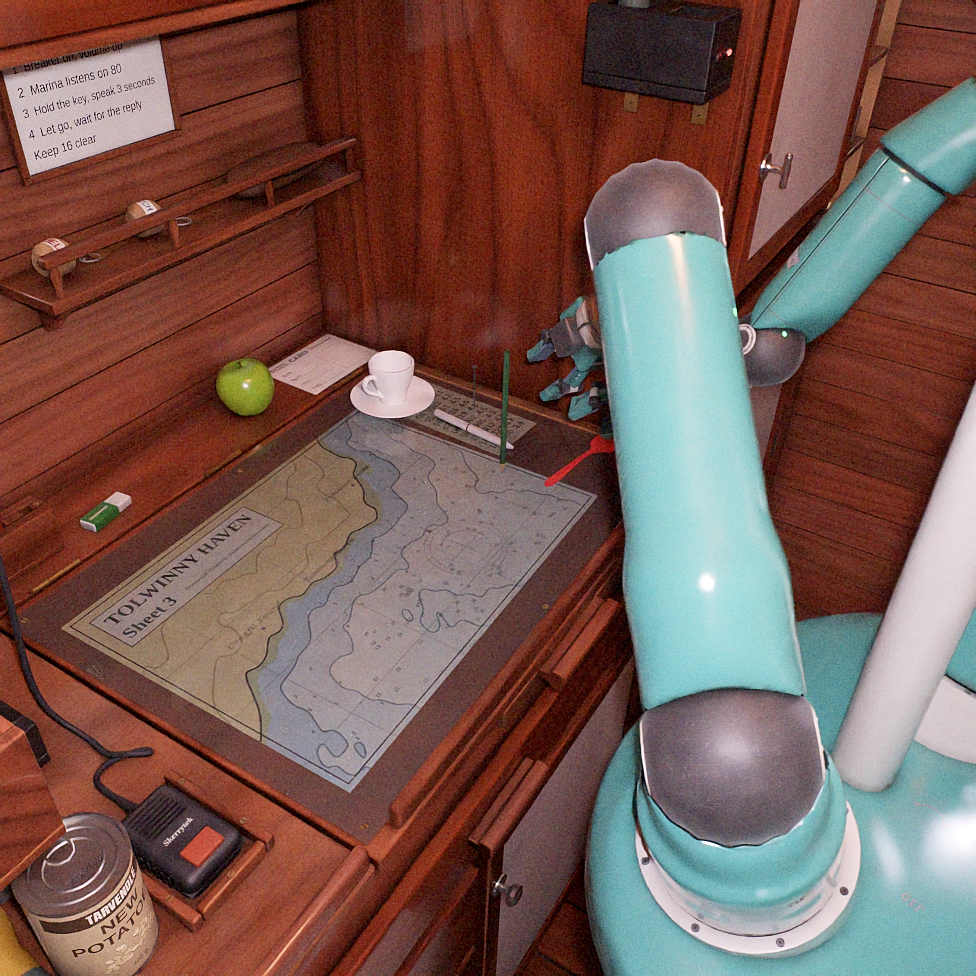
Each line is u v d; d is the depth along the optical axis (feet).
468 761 3.191
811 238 2.691
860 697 2.322
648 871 2.214
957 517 1.917
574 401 3.465
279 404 4.417
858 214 2.575
